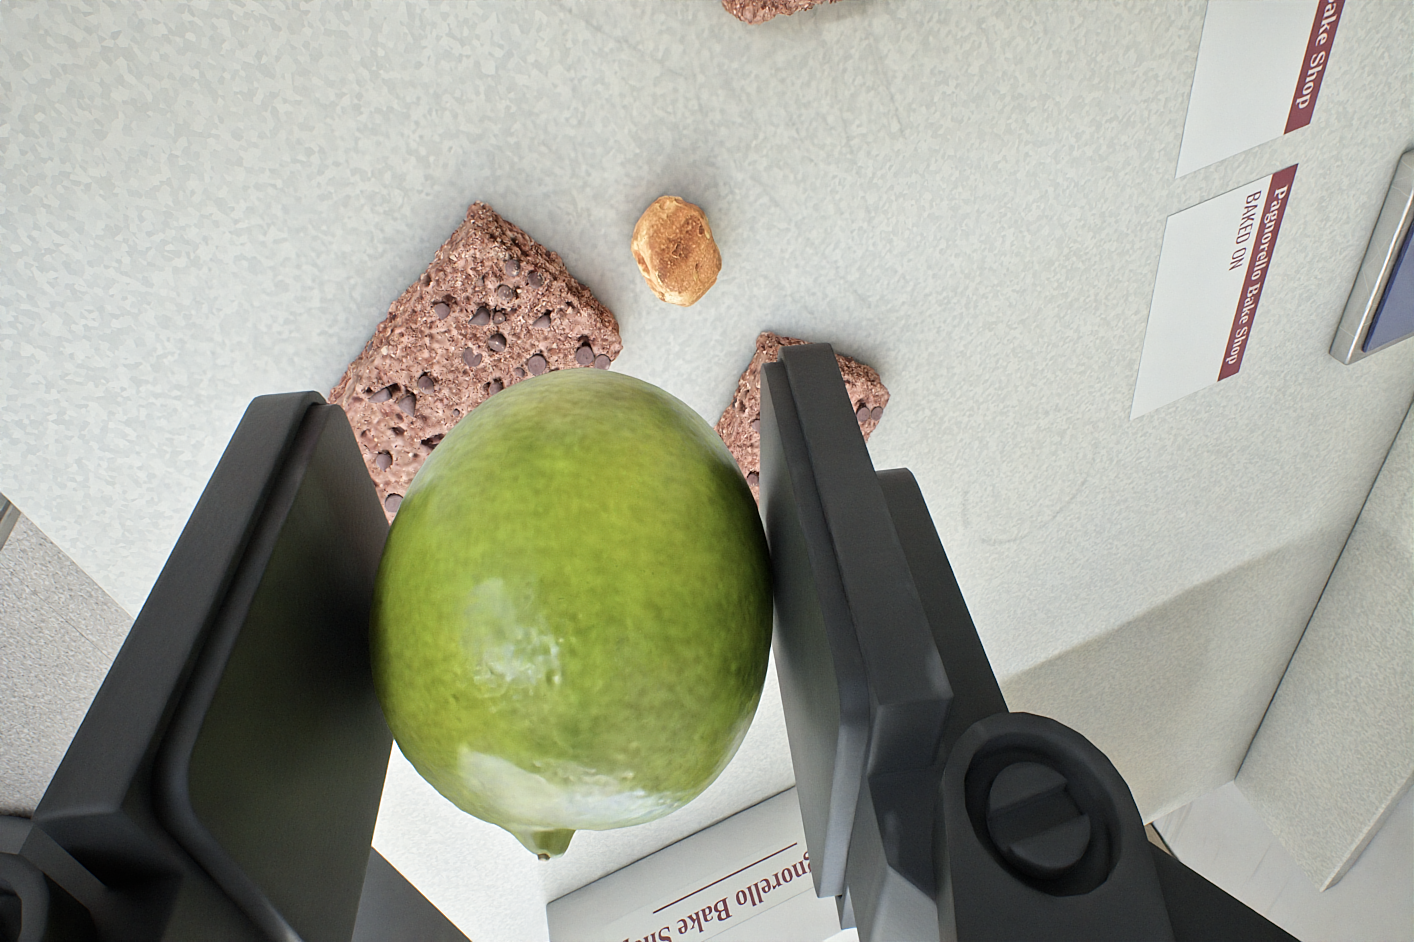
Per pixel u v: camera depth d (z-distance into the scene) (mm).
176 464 243
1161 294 343
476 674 62
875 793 54
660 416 74
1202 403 398
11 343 210
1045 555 429
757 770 456
